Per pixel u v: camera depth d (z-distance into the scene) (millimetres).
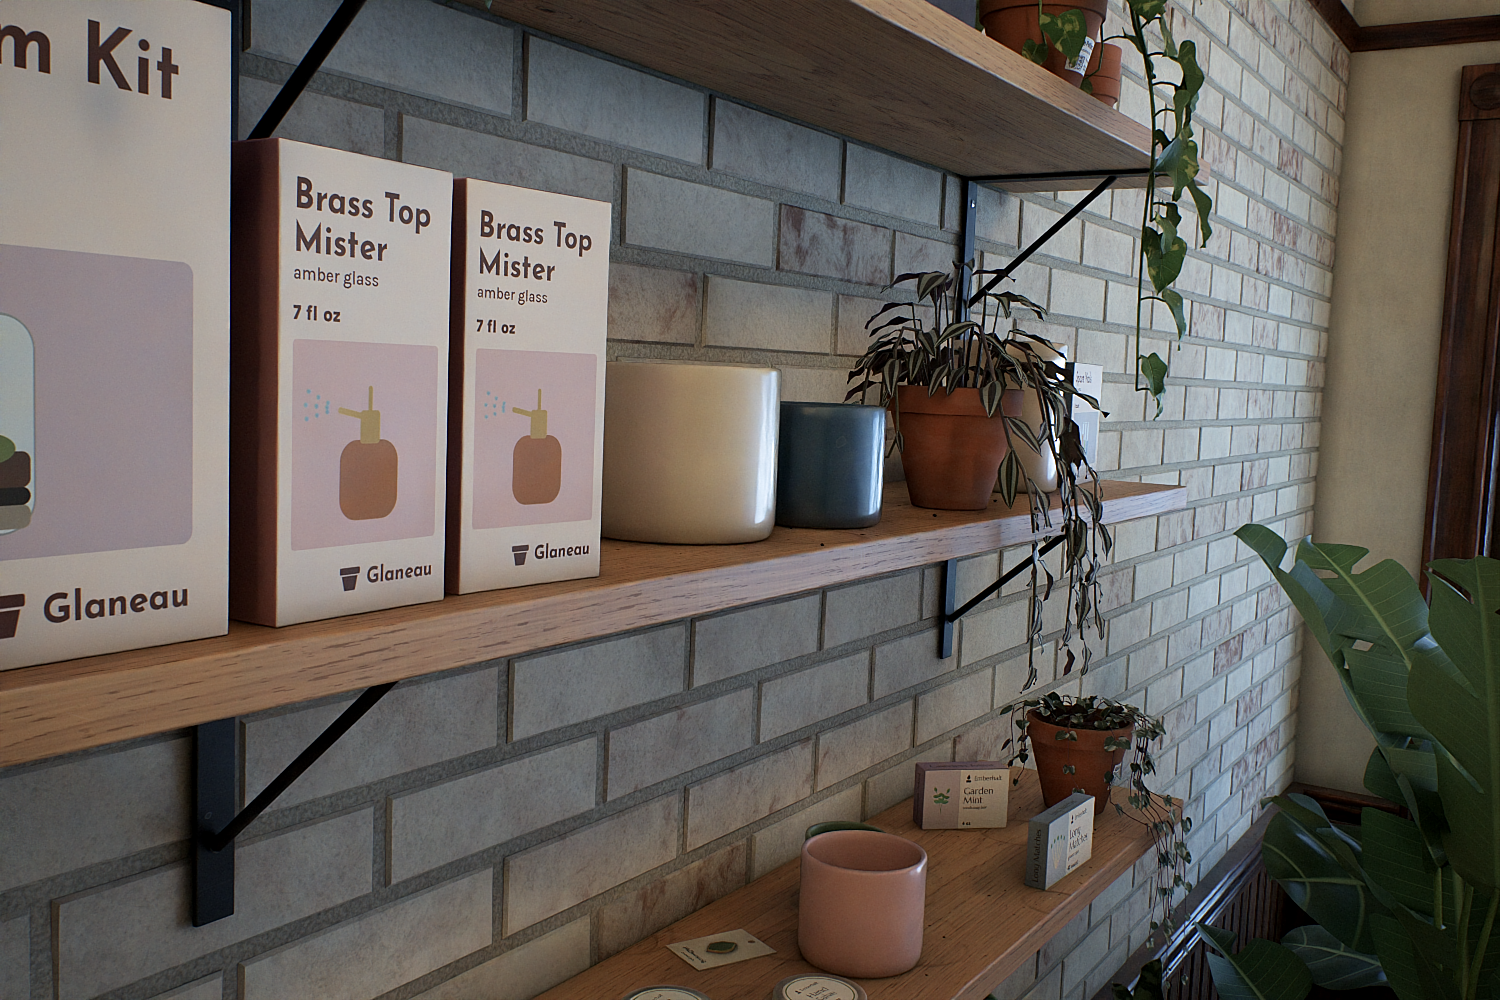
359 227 535
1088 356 1841
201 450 485
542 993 980
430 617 556
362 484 547
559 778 982
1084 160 1322
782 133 1156
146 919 711
